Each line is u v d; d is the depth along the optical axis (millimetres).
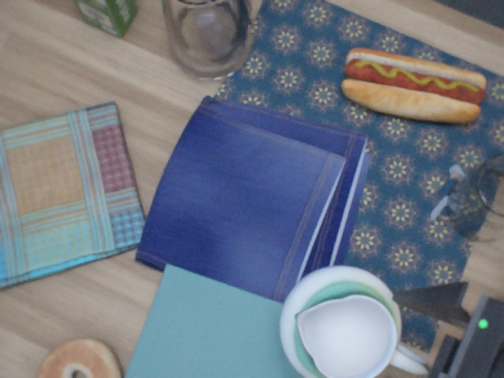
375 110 855
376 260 843
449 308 540
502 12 1881
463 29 899
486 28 899
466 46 895
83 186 855
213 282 753
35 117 885
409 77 835
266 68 892
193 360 738
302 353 598
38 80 894
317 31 901
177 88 890
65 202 850
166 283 754
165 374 735
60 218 847
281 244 837
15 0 916
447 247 845
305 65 889
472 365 505
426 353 822
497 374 500
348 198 848
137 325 833
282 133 865
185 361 737
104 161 858
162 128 880
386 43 895
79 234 843
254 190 851
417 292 583
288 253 834
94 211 847
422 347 823
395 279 838
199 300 749
